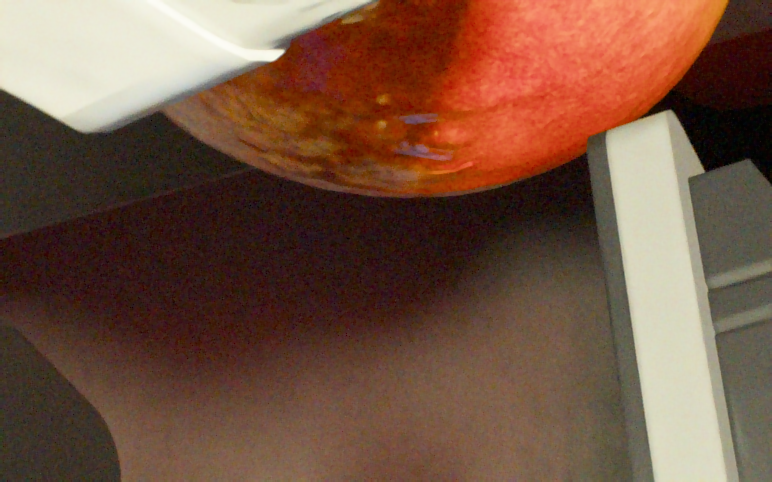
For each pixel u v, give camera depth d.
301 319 0.918
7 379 0.192
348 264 0.945
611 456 1.066
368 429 0.939
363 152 0.313
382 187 0.325
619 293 0.168
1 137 0.467
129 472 0.835
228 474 0.874
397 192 0.328
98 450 0.204
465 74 0.300
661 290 0.167
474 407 0.994
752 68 1.042
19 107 0.452
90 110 0.160
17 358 0.194
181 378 0.862
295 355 0.912
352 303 0.943
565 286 1.058
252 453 0.885
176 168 0.475
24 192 0.495
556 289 1.052
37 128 0.462
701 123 1.169
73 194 0.494
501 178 0.328
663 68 0.319
